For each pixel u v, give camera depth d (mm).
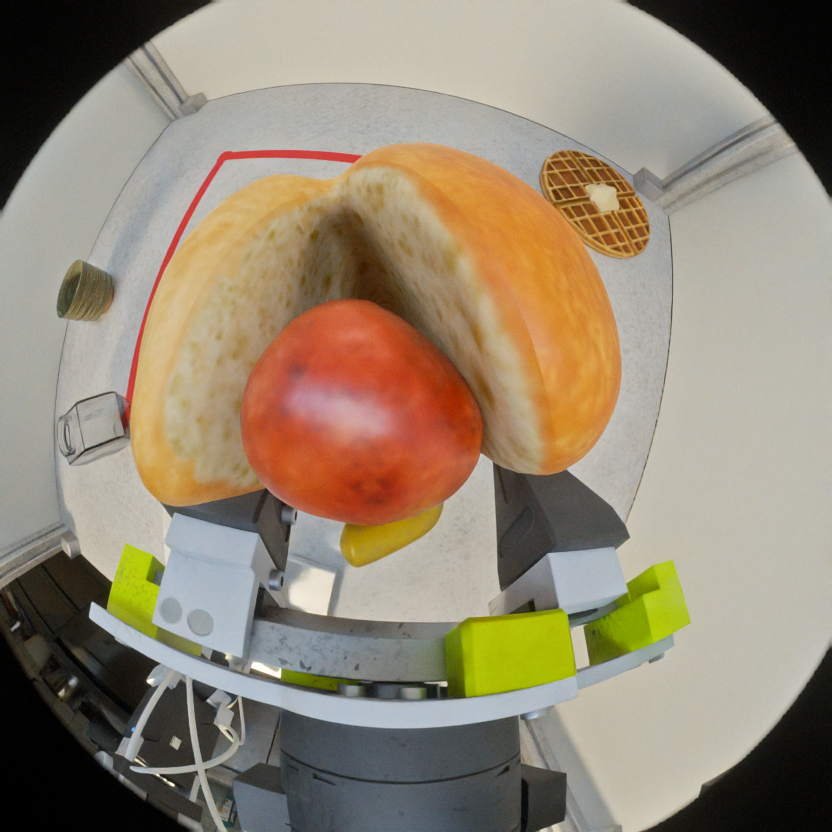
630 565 303
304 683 61
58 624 307
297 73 223
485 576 333
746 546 148
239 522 56
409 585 327
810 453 93
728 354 218
